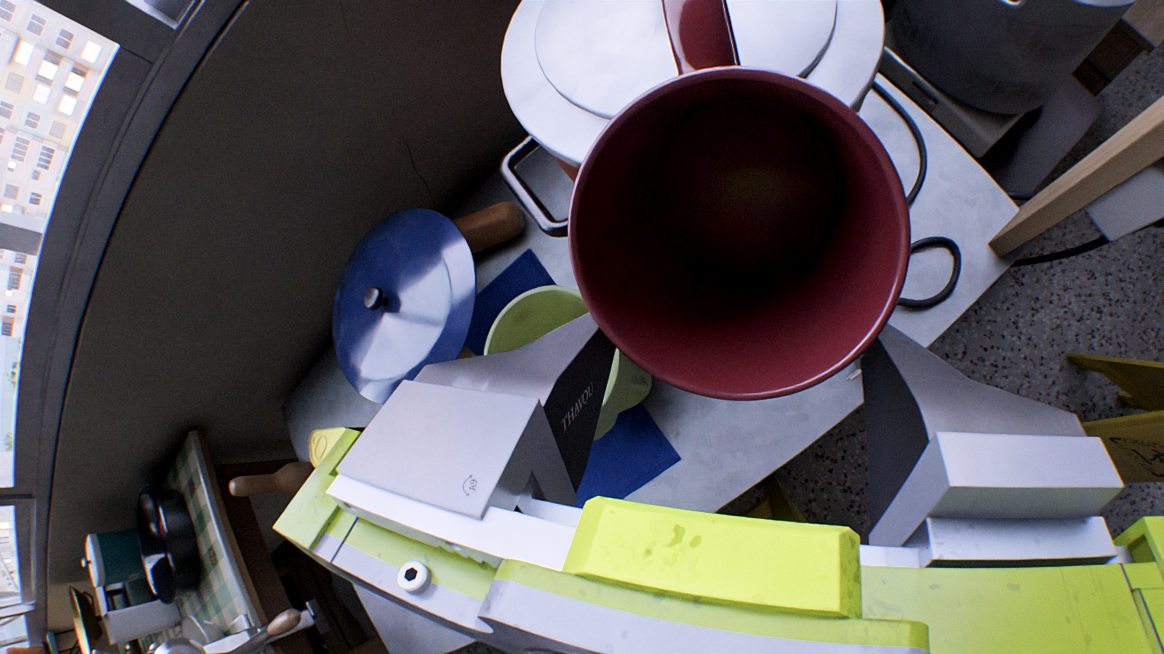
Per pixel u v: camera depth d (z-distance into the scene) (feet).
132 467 1.826
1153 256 1.936
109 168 0.867
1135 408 1.924
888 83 1.310
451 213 2.062
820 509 2.962
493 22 1.312
